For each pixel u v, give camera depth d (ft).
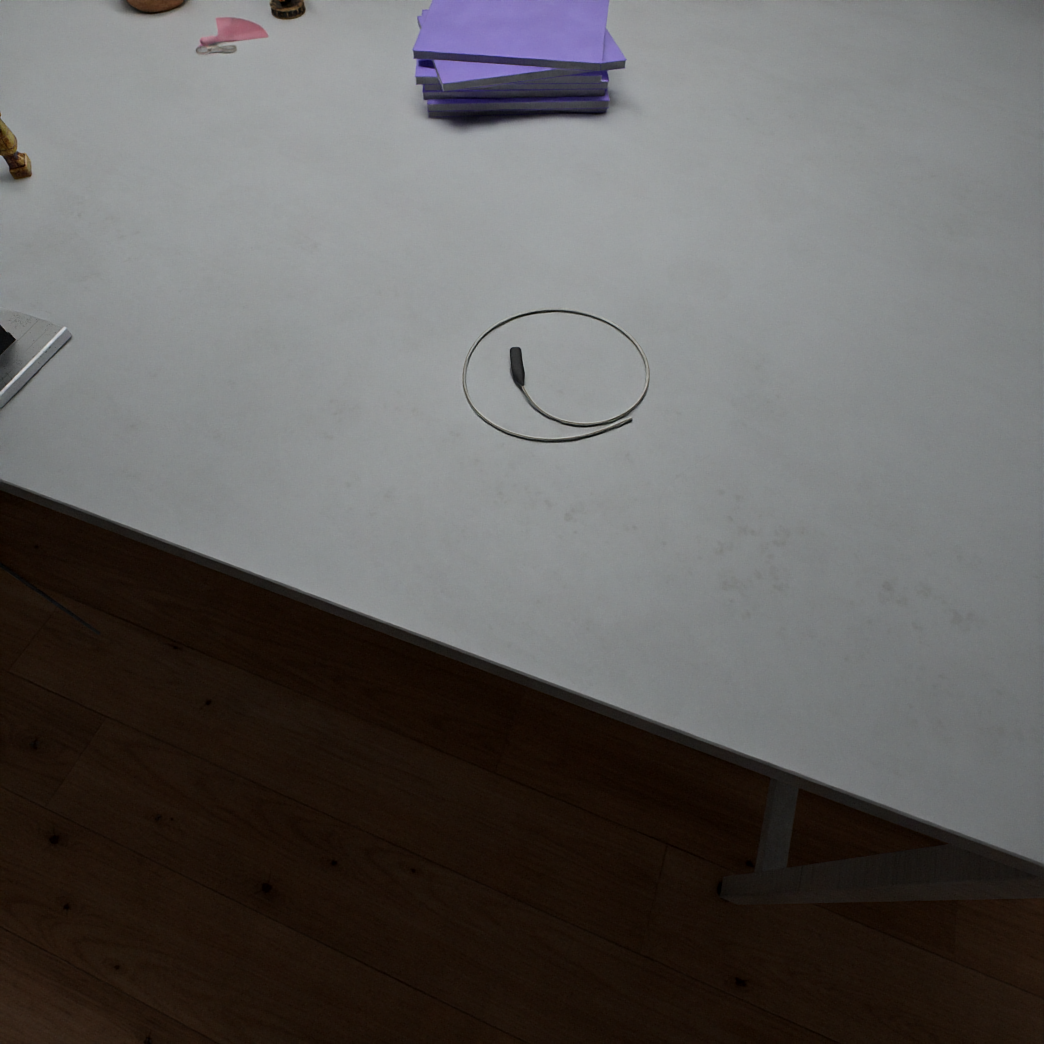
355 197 2.489
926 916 3.806
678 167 2.577
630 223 2.411
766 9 3.199
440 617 1.657
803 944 3.740
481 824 4.048
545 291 2.236
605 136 2.681
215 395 2.014
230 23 3.141
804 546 1.754
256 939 3.753
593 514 1.804
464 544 1.759
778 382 2.035
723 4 3.225
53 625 4.689
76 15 3.186
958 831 1.414
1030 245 2.346
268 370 2.063
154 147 2.650
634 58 2.979
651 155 2.616
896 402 1.995
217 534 1.775
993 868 1.711
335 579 1.709
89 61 2.977
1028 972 3.674
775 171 2.563
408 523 1.791
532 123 2.728
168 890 3.874
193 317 2.178
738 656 1.606
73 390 2.024
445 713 4.381
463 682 4.483
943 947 3.732
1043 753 1.493
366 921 3.796
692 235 2.377
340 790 4.145
